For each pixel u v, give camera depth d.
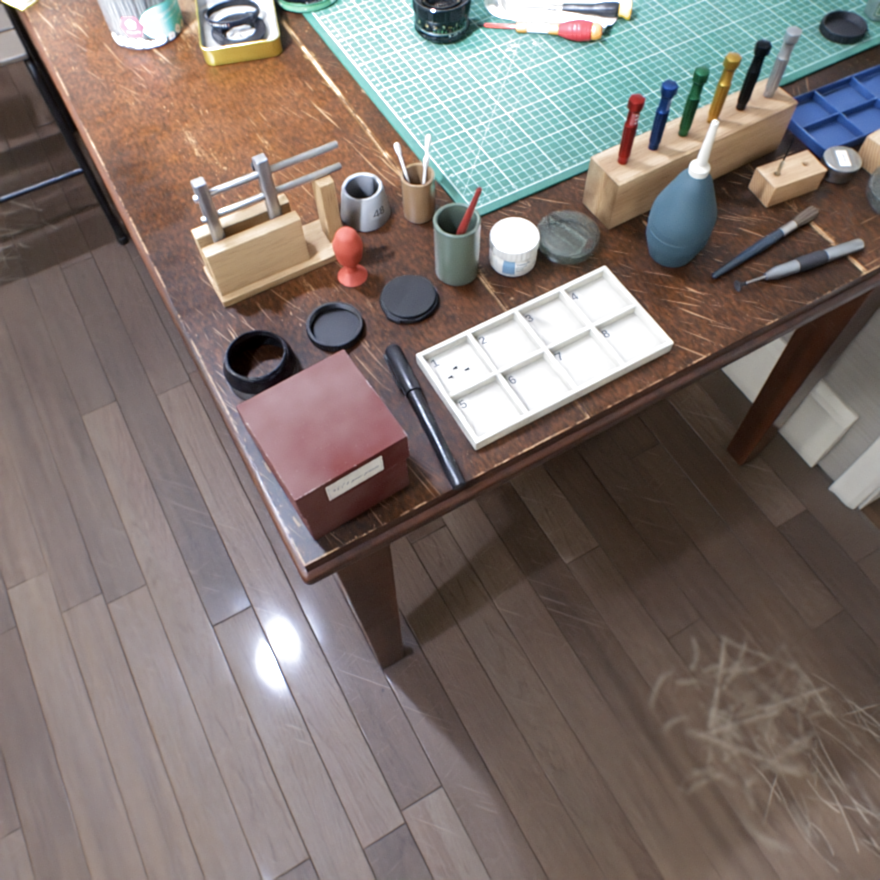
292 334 0.665
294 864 1.127
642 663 1.259
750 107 0.713
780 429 1.457
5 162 1.870
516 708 1.228
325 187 0.649
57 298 1.658
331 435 0.525
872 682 1.237
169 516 1.402
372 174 0.710
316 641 1.286
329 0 0.884
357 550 0.581
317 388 0.544
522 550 1.358
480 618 1.300
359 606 0.925
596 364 0.640
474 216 0.650
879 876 1.105
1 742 1.217
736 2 0.880
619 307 0.668
